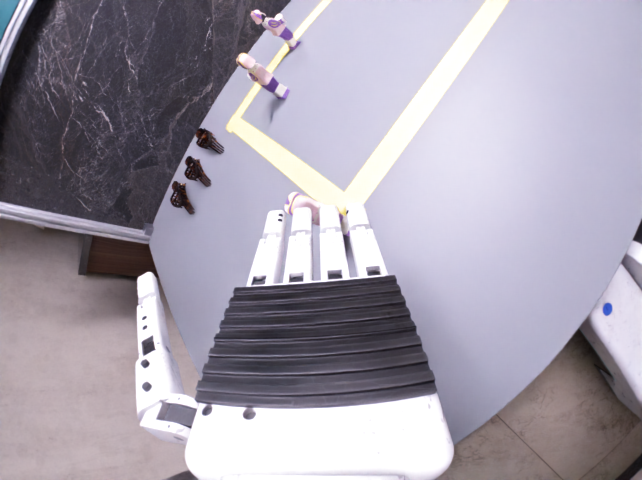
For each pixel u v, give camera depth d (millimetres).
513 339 199
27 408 363
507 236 219
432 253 263
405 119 301
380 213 305
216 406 64
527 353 188
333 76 381
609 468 280
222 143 535
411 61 304
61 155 409
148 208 672
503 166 227
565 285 176
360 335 82
